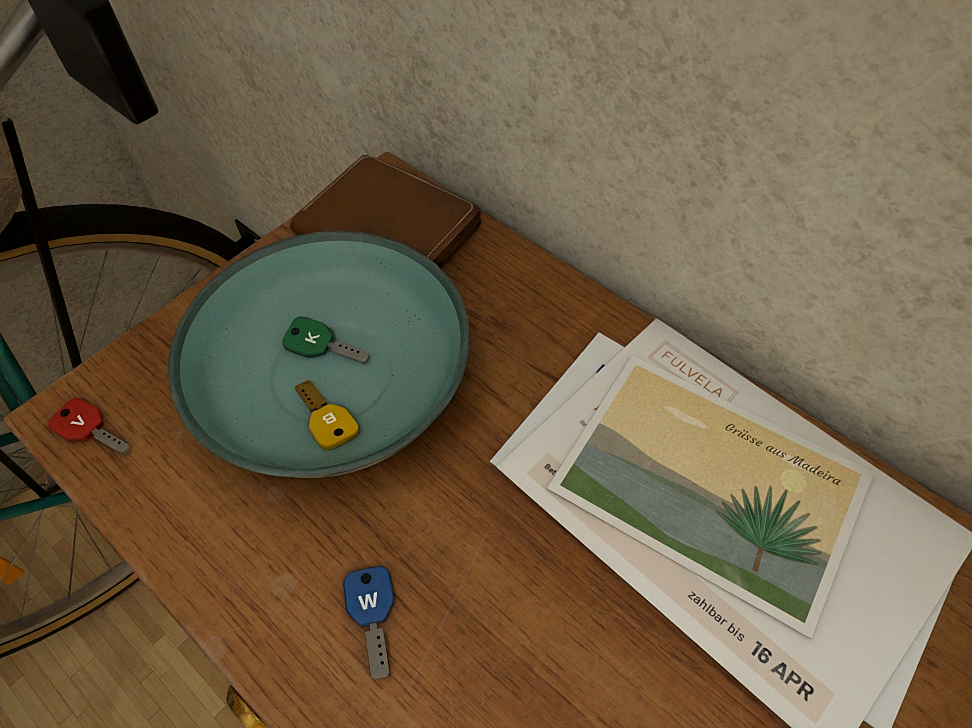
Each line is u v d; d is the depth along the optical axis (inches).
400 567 15.11
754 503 15.64
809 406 17.70
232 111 29.80
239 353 17.55
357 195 20.30
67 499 33.99
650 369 17.57
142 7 29.29
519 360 17.98
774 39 12.48
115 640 46.32
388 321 18.16
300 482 16.21
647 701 13.64
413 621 14.50
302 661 14.10
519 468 16.22
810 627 14.18
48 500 33.39
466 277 19.50
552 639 14.28
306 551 15.32
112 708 44.11
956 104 11.20
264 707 13.65
